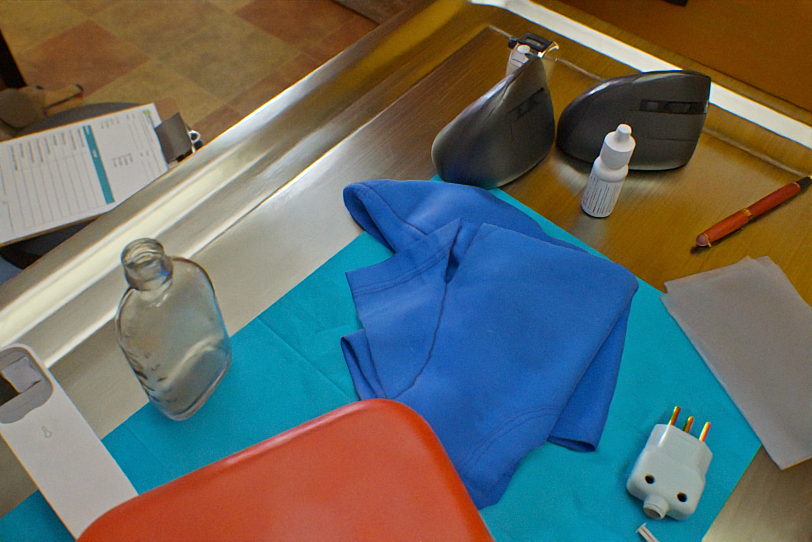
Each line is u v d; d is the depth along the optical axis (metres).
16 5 2.214
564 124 0.582
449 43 0.676
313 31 2.187
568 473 0.423
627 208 0.555
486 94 0.535
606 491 0.417
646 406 0.451
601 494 0.416
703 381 0.464
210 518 0.319
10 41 2.103
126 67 2.049
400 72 0.647
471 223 0.507
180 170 0.547
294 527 0.317
